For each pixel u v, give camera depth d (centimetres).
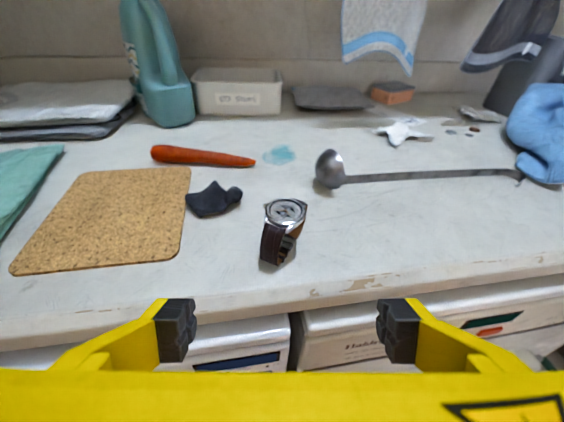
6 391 5.1
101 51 65.3
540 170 43.9
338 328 28.9
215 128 55.1
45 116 45.3
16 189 33.1
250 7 64.9
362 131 57.2
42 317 22.5
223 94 57.5
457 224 34.2
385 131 54.5
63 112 46.7
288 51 72.6
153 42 48.3
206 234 30.9
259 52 71.5
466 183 42.2
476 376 5.6
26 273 25.2
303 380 5.5
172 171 40.5
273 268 27.4
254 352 28.6
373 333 30.9
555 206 38.3
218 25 66.1
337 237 31.4
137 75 51.1
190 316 10.2
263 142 50.8
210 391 5.2
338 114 65.1
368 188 39.9
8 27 59.0
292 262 28.2
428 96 81.7
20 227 30.4
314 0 66.2
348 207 36.0
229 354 28.1
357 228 32.8
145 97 52.3
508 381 5.4
